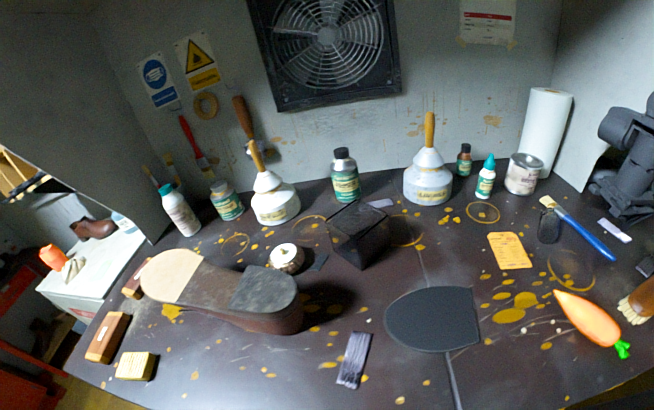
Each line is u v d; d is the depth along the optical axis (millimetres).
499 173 530
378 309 319
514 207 423
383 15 376
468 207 452
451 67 439
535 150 450
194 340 315
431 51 420
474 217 426
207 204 674
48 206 806
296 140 576
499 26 360
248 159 610
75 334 1275
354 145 585
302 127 552
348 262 400
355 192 519
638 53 190
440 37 397
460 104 497
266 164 622
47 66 241
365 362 262
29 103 222
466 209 448
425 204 479
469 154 499
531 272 302
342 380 246
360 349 273
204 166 589
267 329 285
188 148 579
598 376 161
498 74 435
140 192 521
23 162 365
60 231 946
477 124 527
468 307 284
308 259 422
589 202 381
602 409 358
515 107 483
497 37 377
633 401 274
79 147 340
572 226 343
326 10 382
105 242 636
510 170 446
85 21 295
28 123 226
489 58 413
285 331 292
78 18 276
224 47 412
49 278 527
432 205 478
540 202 417
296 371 265
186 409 227
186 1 332
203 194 688
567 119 406
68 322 1157
